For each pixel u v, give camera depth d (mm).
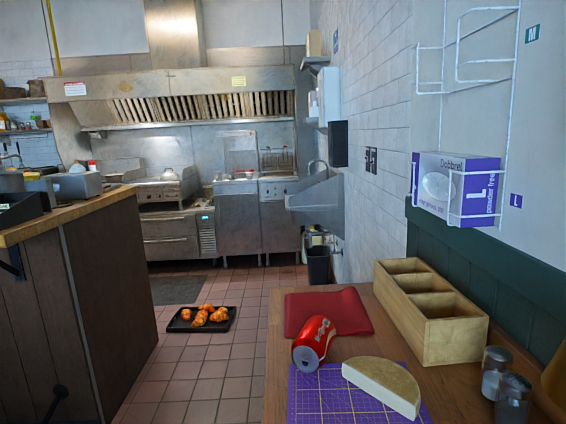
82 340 1414
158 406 1680
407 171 1036
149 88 3149
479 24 628
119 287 1753
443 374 581
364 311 783
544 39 476
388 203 1245
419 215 939
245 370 1914
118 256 1761
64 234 1337
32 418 1481
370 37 1357
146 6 3192
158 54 3288
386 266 871
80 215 1436
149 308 2117
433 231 855
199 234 3314
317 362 582
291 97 3530
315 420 499
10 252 1299
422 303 681
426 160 727
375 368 561
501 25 566
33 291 1345
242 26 3614
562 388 323
